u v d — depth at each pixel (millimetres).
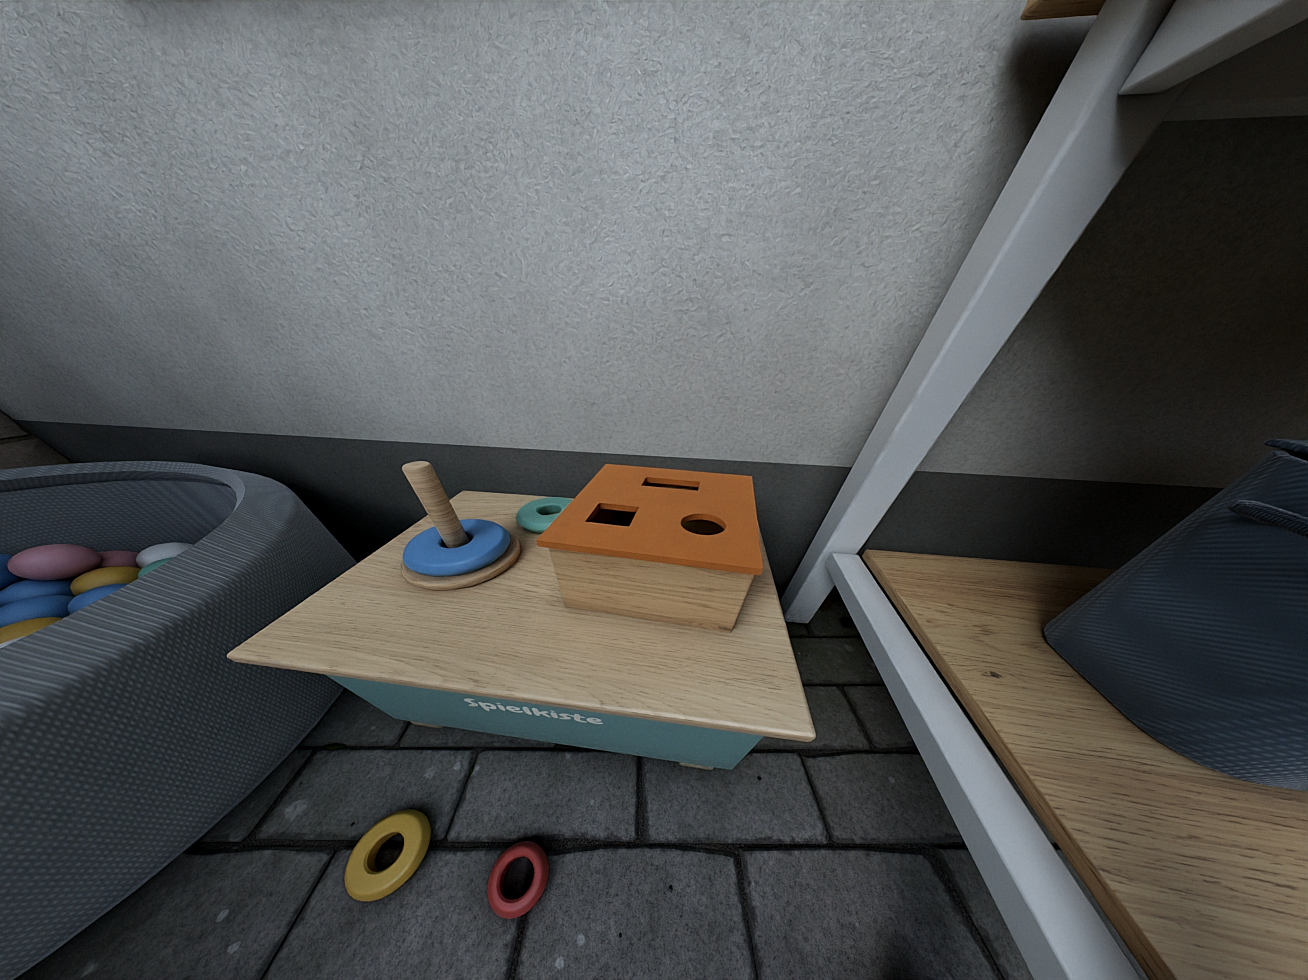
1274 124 237
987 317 268
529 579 342
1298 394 341
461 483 580
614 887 315
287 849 335
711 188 295
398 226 343
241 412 535
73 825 258
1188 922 168
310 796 372
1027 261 243
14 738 226
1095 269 298
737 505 283
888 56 238
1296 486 190
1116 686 261
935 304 330
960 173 271
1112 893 178
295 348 449
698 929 294
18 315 468
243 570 356
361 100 286
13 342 500
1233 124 239
